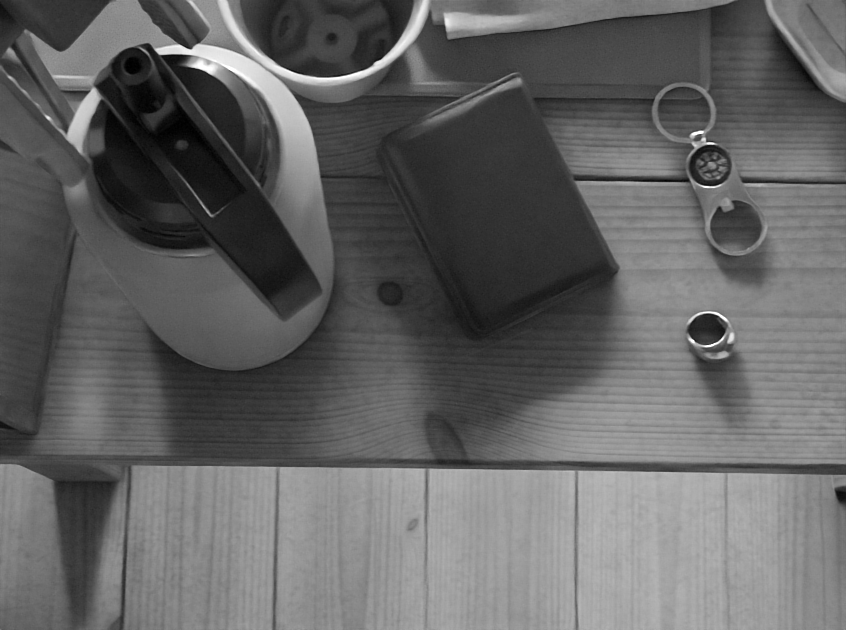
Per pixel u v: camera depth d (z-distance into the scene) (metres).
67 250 0.892
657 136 0.915
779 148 0.914
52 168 0.646
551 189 0.893
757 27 0.924
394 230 0.906
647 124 0.916
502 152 0.895
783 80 0.920
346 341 0.897
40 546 1.536
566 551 1.538
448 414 0.892
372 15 0.918
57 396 0.892
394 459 0.889
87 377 0.893
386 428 0.891
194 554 1.536
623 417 0.893
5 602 1.529
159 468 1.547
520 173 0.894
